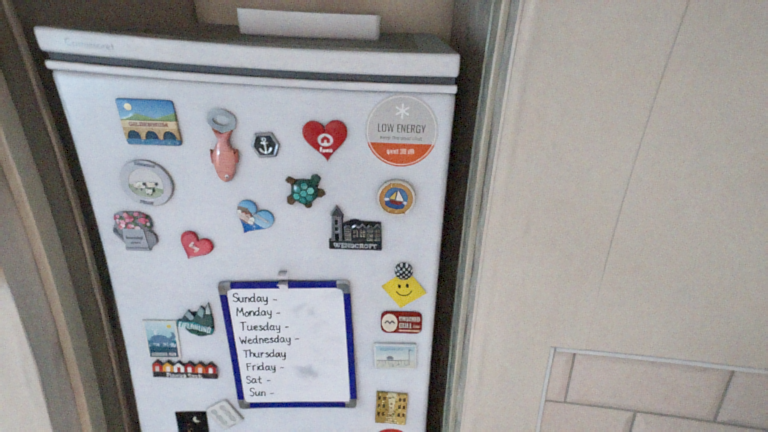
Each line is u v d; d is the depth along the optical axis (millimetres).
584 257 623
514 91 538
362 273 747
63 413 813
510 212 601
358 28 786
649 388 707
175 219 723
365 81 628
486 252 627
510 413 740
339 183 684
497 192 591
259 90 635
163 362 841
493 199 595
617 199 587
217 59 620
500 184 586
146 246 738
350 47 661
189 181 696
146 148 678
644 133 552
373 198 691
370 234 709
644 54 519
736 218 590
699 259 614
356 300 769
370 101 631
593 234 609
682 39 512
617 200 588
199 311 784
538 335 678
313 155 668
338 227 706
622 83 532
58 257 744
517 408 735
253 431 901
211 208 712
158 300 787
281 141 662
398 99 628
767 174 567
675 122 546
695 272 622
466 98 849
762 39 511
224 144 657
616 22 508
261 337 804
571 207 595
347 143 658
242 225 716
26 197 683
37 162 707
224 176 676
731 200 581
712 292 633
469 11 881
